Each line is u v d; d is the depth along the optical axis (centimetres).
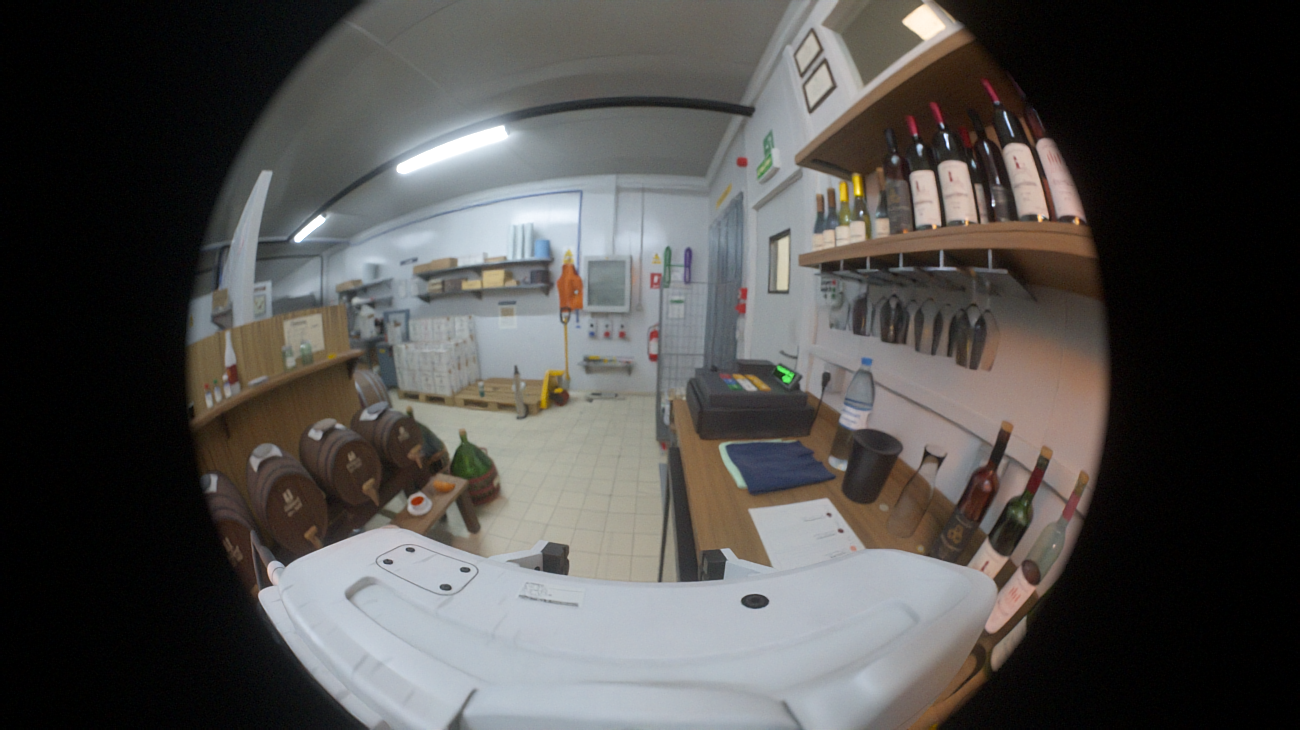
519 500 170.9
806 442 81.6
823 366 103.1
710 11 61.8
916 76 13.5
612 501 180.7
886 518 42.7
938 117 16.5
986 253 17.8
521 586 5.9
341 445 65.2
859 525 43.3
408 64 54.4
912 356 54.8
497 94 126.3
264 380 40.4
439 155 180.1
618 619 5.2
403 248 343.1
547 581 6.6
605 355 383.6
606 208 330.9
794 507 52.8
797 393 83.7
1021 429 17.8
